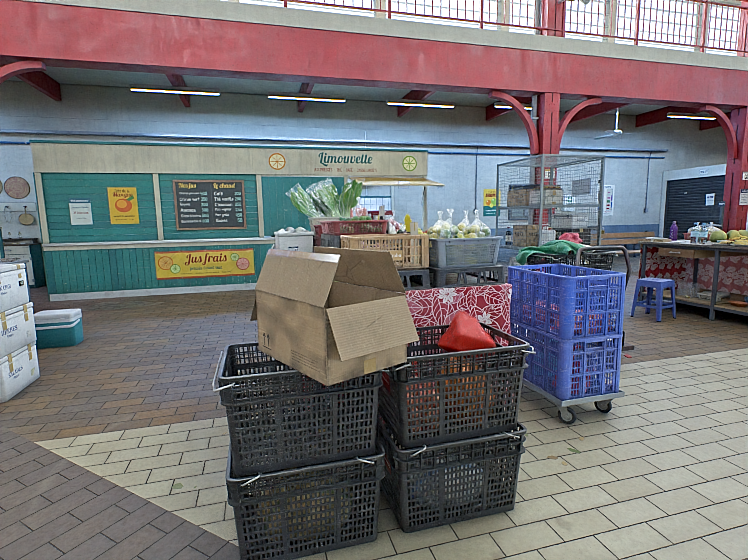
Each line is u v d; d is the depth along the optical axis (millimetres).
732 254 5097
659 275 5768
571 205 5216
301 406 1451
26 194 8399
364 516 1577
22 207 8400
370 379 1500
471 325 1800
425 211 8318
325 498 1519
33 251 8273
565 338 2395
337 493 1526
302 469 1464
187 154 7073
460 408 1628
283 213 7618
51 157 6578
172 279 7269
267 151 7397
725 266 5545
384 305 1378
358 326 1290
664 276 5805
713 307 4767
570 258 3206
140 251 7084
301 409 1453
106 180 6844
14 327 3097
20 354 3159
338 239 2587
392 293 1497
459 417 1634
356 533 1580
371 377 1499
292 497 1612
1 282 2976
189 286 7355
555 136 7452
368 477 1549
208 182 7234
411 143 10177
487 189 11019
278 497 1457
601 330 2454
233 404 1374
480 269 2157
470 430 1660
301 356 1381
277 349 1514
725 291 5572
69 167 6657
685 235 5789
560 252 3150
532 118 7490
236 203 7395
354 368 1335
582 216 5399
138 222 7041
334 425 1495
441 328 1967
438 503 1661
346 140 9750
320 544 1552
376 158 7917
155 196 7038
